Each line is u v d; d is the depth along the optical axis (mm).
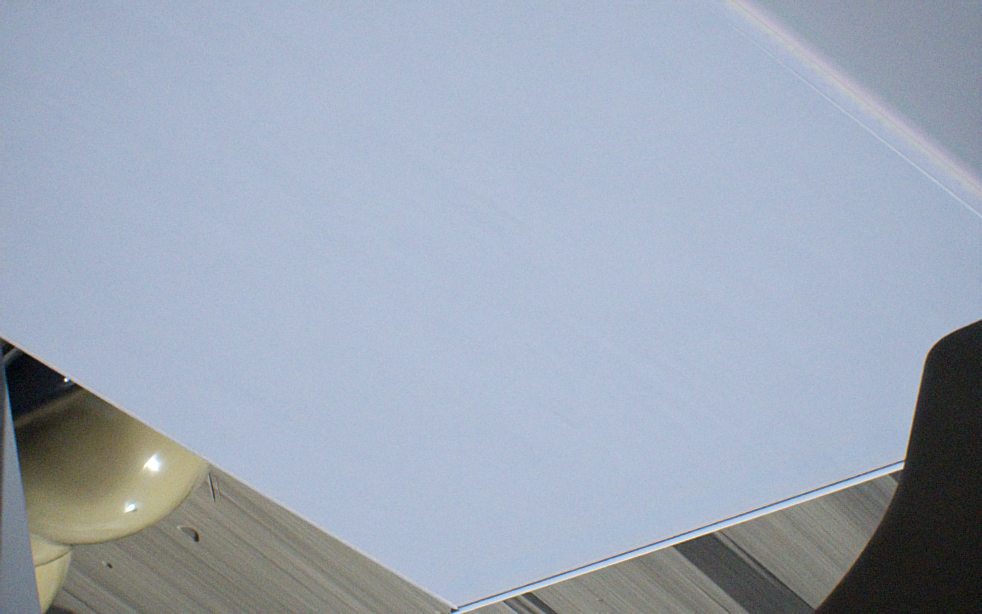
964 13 230
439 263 254
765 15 215
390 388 275
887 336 245
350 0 224
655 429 269
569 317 256
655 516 283
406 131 238
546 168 237
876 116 220
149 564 479
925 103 223
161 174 253
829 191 230
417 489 291
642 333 255
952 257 233
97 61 240
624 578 439
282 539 458
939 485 102
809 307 245
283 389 280
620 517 285
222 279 265
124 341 280
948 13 229
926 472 103
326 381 277
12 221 266
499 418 274
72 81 244
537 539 293
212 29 232
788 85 219
